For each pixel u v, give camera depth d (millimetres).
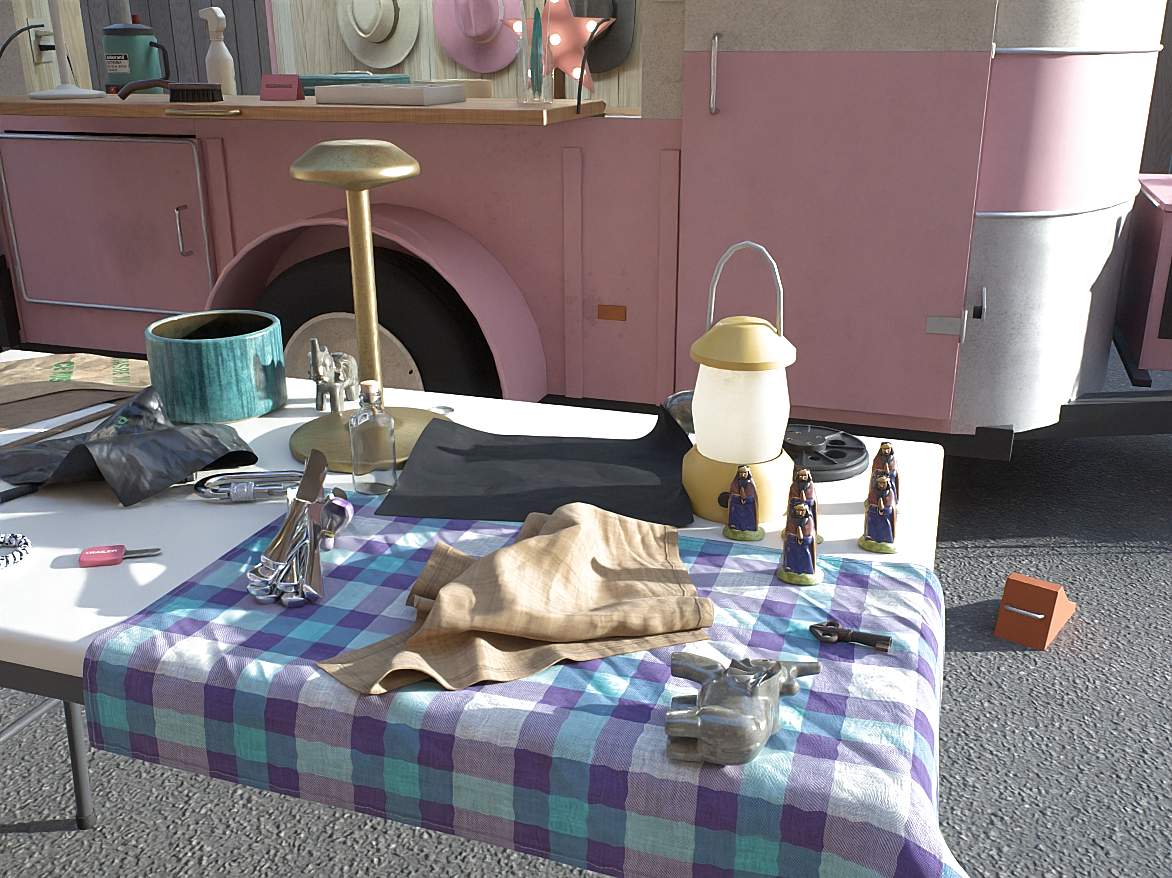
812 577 825
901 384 2407
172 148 2821
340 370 1200
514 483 1016
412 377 2616
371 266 1057
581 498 981
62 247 3038
